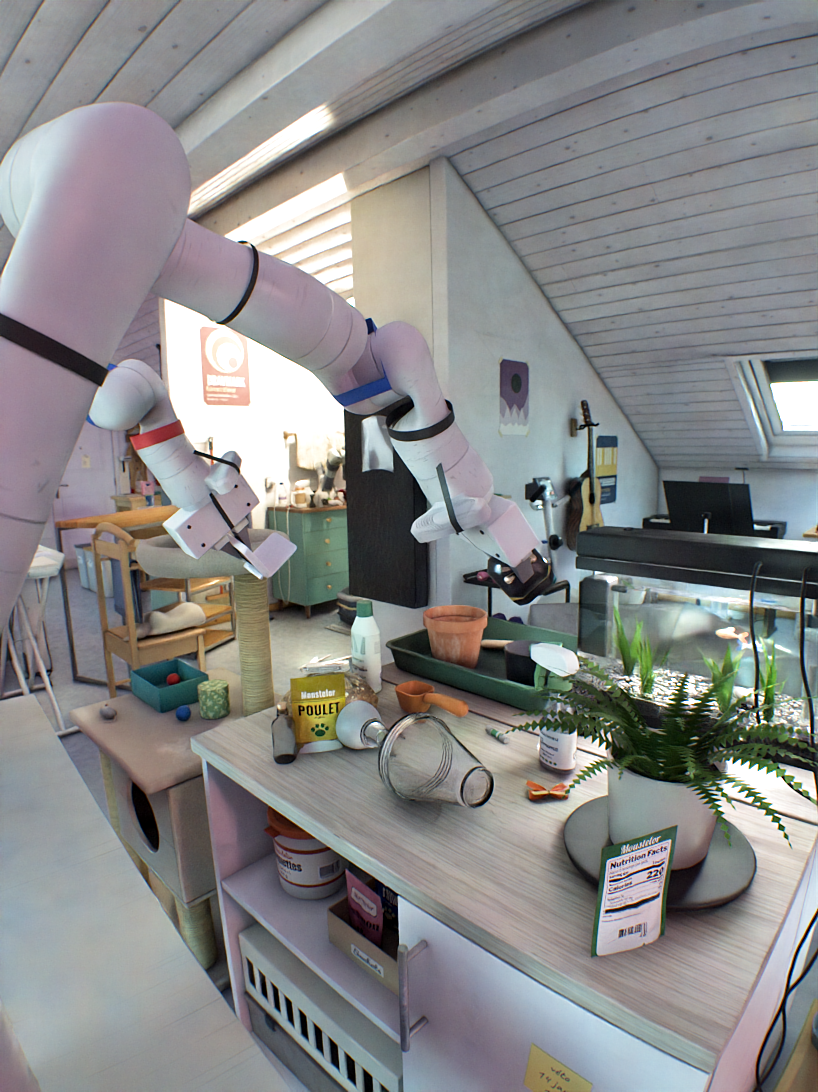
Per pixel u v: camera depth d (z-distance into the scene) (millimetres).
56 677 3614
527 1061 595
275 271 445
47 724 1121
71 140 279
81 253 296
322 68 1182
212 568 1307
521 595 732
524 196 2905
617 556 1071
